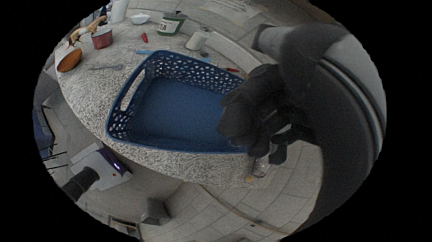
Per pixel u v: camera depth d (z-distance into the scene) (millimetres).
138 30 192
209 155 255
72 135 387
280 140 96
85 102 120
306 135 82
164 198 735
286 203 179
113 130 95
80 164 248
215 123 276
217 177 249
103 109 150
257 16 128
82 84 110
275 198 261
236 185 274
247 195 397
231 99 82
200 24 246
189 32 294
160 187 789
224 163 271
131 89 191
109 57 151
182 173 208
